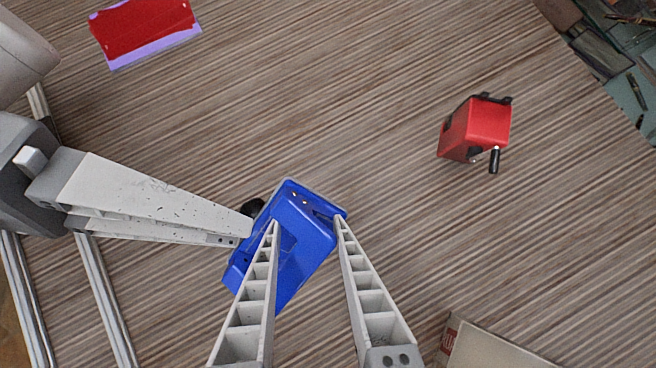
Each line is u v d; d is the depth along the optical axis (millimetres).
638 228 495
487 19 588
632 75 779
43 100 559
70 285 493
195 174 530
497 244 493
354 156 532
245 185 524
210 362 105
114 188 143
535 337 462
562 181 514
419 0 600
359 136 540
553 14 800
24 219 141
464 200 510
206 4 608
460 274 484
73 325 479
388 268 489
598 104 544
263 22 596
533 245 492
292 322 473
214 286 488
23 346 1231
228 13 603
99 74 578
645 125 764
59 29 602
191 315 479
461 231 499
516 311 470
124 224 185
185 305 482
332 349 464
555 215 502
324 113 551
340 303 478
